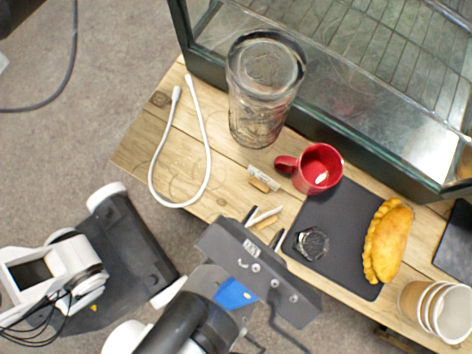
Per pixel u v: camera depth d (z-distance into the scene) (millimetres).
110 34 1707
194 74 668
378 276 563
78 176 1558
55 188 1550
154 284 1233
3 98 1656
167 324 264
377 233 564
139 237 1308
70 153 1581
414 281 562
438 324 489
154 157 630
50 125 1614
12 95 1657
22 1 233
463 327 433
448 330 454
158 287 1250
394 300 574
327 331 1397
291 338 226
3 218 1526
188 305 281
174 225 1505
